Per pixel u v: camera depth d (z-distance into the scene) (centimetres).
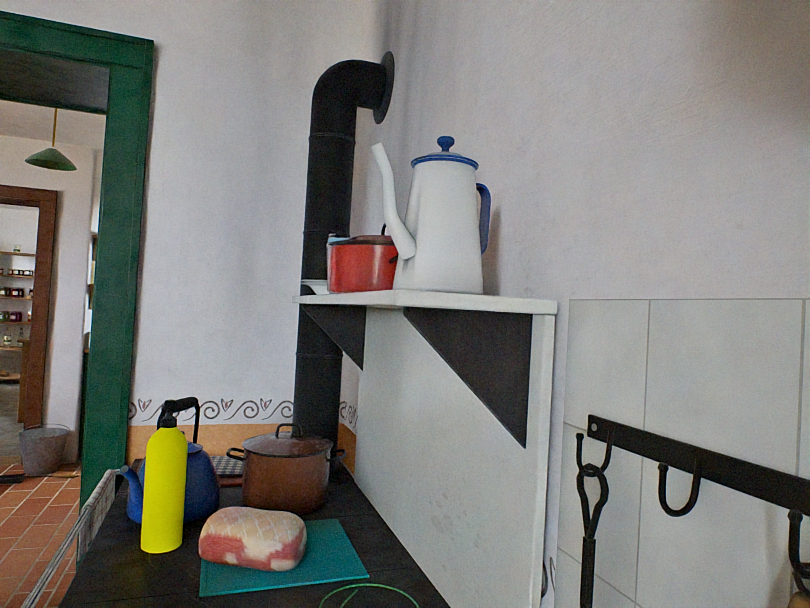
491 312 65.1
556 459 66.9
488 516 74.4
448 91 107.5
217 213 163.2
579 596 60.0
